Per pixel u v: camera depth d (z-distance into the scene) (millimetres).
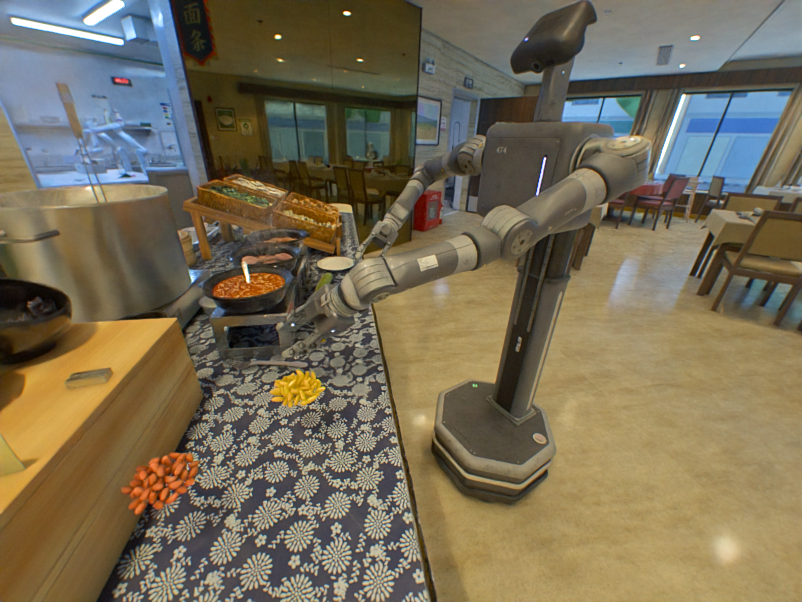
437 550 1129
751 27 3742
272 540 415
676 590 1037
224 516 441
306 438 561
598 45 4600
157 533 420
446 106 5132
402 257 553
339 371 727
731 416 1730
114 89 5834
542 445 1236
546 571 1079
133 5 3593
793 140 5647
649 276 3620
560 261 1040
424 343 2301
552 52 706
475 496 1267
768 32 4327
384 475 502
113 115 5921
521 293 1164
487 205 963
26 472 295
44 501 301
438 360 2124
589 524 1217
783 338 2473
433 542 1151
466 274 3542
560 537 1175
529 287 1133
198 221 1298
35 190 770
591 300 3014
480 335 2415
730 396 1872
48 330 431
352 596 366
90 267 654
